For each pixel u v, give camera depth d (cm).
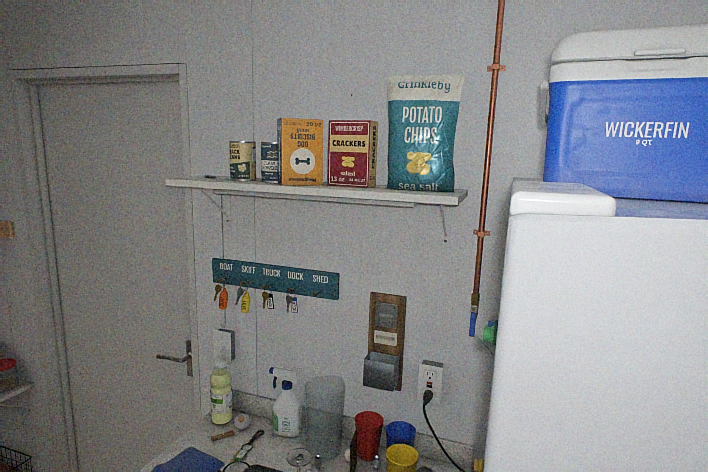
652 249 36.2
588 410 40.2
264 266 145.2
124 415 193.2
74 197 179.9
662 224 35.7
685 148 59.5
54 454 201.5
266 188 116.7
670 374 37.4
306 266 141.9
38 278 184.5
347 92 127.5
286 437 145.7
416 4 117.2
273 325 150.1
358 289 137.4
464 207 122.5
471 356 129.4
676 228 35.4
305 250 141.0
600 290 38.1
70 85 170.3
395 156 112.6
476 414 132.1
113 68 152.8
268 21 131.5
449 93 108.0
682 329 36.5
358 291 137.5
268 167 124.2
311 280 140.4
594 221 37.4
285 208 140.7
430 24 117.0
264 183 121.4
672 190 60.8
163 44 144.6
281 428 145.3
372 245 133.3
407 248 129.9
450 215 123.8
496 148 117.1
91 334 190.9
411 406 138.6
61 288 191.9
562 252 38.6
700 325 36.0
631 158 62.1
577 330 39.3
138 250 173.9
